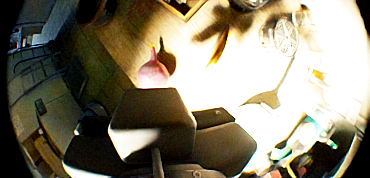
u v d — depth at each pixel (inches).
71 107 42.96
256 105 11.40
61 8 33.47
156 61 9.37
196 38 10.44
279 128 10.08
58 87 38.82
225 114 3.06
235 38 10.38
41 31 34.18
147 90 2.29
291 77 11.35
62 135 27.55
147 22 9.99
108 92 49.11
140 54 10.80
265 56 10.76
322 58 5.69
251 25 9.96
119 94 49.27
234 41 10.46
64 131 30.16
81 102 51.39
